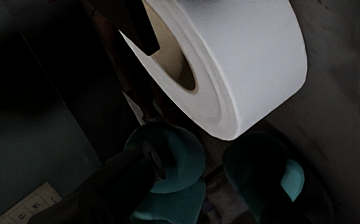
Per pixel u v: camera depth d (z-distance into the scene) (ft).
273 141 0.680
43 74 2.856
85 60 2.810
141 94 2.439
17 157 3.068
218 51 0.995
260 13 1.011
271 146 0.667
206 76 1.082
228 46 1.000
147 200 0.661
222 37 0.993
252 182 0.642
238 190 0.665
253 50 1.023
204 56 1.021
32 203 3.331
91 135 3.131
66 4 2.561
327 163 1.351
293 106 1.315
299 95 1.249
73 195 0.406
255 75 1.048
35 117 2.984
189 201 0.666
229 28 0.995
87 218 0.393
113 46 2.238
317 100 1.188
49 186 3.333
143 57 1.421
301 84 1.177
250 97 1.072
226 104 1.090
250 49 1.019
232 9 0.993
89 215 0.398
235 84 1.032
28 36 2.541
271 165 0.644
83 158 3.369
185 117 2.133
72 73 2.809
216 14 0.986
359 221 1.402
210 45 0.988
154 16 1.344
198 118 1.329
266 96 1.101
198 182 0.681
